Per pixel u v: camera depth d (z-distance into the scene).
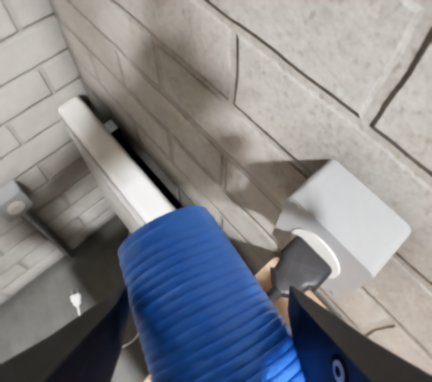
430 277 0.218
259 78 0.242
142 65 0.400
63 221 1.023
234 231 0.493
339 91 0.190
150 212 0.557
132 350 1.027
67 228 1.062
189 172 0.498
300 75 0.208
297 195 0.216
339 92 0.191
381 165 0.197
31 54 0.605
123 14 0.357
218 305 0.109
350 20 0.158
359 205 0.213
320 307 0.104
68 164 0.874
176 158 0.508
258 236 0.428
